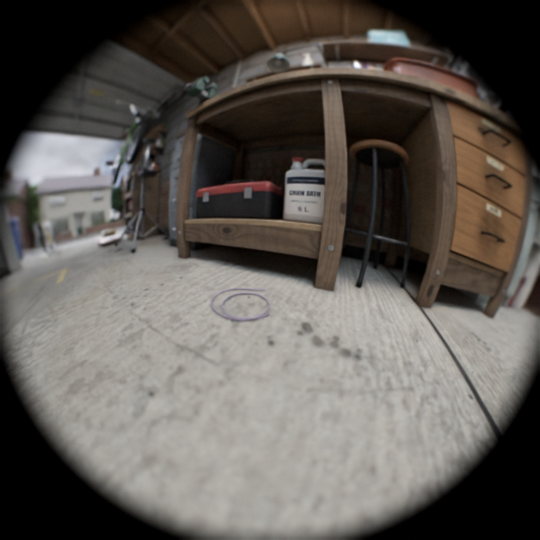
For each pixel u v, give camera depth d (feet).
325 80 0.786
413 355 0.638
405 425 0.245
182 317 1.046
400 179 2.014
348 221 2.258
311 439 0.323
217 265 2.251
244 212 2.041
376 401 0.433
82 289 0.949
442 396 0.267
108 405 0.219
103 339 0.547
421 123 0.789
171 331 0.873
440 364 0.463
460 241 0.778
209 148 2.529
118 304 0.964
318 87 0.888
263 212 1.955
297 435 0.348
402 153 1.105
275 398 0.540
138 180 3.953
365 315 1.190
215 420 0.388
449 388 0.279
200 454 0.219
